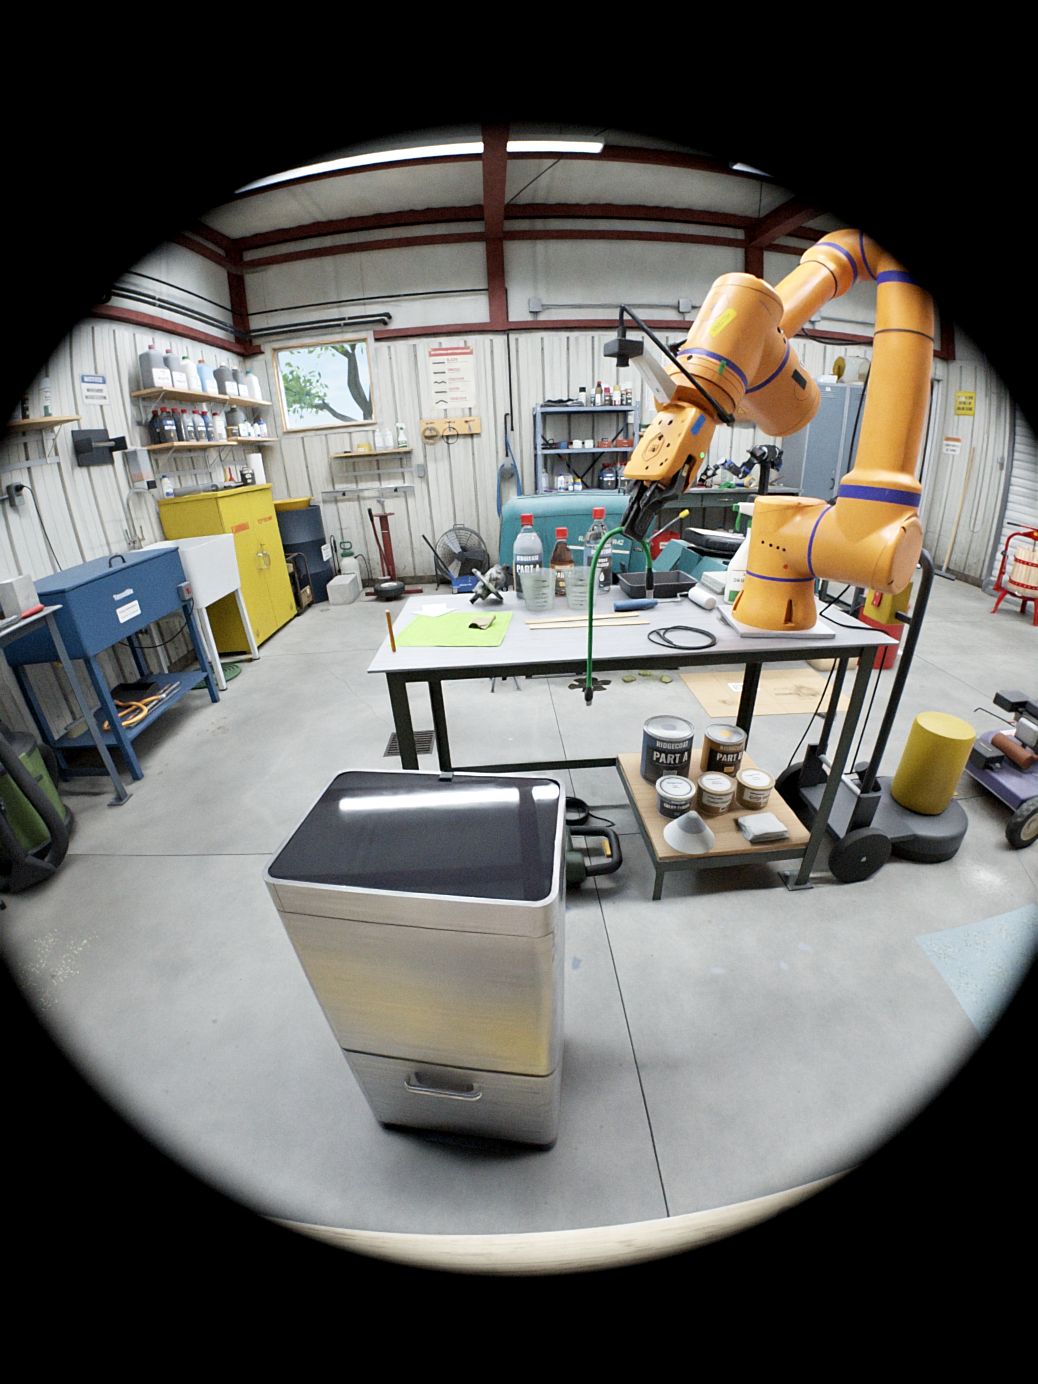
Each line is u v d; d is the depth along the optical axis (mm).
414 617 1384
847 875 1429
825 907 1379
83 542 2409
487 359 4297
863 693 1167
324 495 4752
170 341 3063
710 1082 987
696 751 1847
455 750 2249
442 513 4884
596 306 4139
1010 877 1371
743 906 1411
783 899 1421
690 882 1508
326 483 4707
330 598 4557
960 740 1367
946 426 4559
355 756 2241
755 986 1183
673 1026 1111
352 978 674
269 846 1727
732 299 551
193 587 2672
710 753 1666
